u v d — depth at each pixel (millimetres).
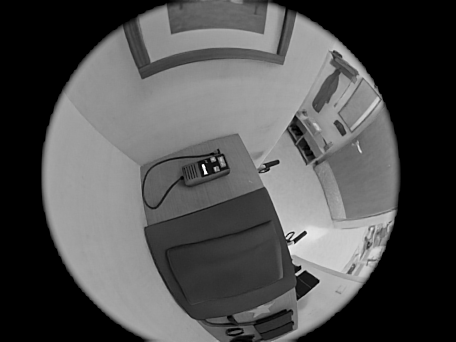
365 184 540
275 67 181
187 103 245
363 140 470
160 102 208
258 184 367
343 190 969
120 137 230
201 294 185
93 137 143
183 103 240
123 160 284
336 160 1031
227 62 163
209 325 146
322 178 1401
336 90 604
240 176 377
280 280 203
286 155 1637
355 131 607
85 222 85
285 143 1717
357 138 561
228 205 286
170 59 112
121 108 160
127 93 139
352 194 789
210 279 204
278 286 195
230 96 265
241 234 248
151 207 331
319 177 1469
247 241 239
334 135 1021
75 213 66
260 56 140
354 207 739
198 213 280
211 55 129
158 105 213
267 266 211
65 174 54
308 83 228
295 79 218
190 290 185
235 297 190
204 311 164
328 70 499
